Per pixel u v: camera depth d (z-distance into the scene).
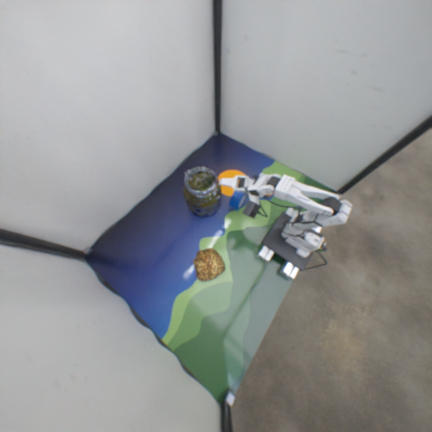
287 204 0.709
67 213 0.513
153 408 0.309
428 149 1.748
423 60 0.389
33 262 0.423
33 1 0.290
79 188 0.492
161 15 0.431
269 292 0.569
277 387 1.011
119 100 0.449
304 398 0.994
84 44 0.350
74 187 0.480
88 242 0.627
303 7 0.428
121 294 0.573
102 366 0.303
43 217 0.464
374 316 1.154
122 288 0.581
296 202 0.399
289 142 0.698
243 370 0.488
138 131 0.538
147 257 0.623
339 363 1.055
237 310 0.548
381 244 1.354
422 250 1.334
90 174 0.494
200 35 0.537
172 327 0.532
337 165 0.651
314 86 0.520
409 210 1.474
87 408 0.242
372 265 1.289
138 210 0.706
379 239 1.371
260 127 0.727
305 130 0.625
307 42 0.468
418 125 0.451
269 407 0.979
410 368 1.052
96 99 0.411
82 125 0.414
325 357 1.066
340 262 1.299
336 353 1.074
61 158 0.418
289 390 1.007
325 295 1.206
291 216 0.642
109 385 0.290
